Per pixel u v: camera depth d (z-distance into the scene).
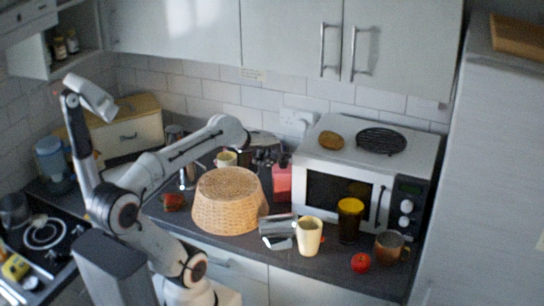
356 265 1.349
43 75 1.453
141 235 1.011
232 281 1.668
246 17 1.369
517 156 0.899
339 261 1.428
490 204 0.986
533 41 1.010
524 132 0.865
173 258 1.124
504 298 1.096
